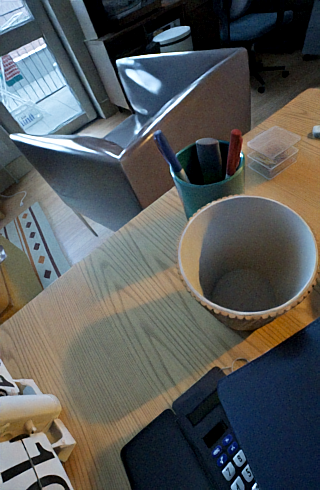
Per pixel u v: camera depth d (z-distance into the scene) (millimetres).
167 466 180
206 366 220
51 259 1383
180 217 338
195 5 1794
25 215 1735
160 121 548
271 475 145
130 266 312
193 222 188
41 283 1295
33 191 1917
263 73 2102
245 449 164
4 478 141
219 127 736
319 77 1813
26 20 1674
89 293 304
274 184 328
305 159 340
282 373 138
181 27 1610
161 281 288
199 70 795
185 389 212
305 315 221
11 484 141
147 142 524
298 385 129
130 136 980
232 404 177
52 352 268
